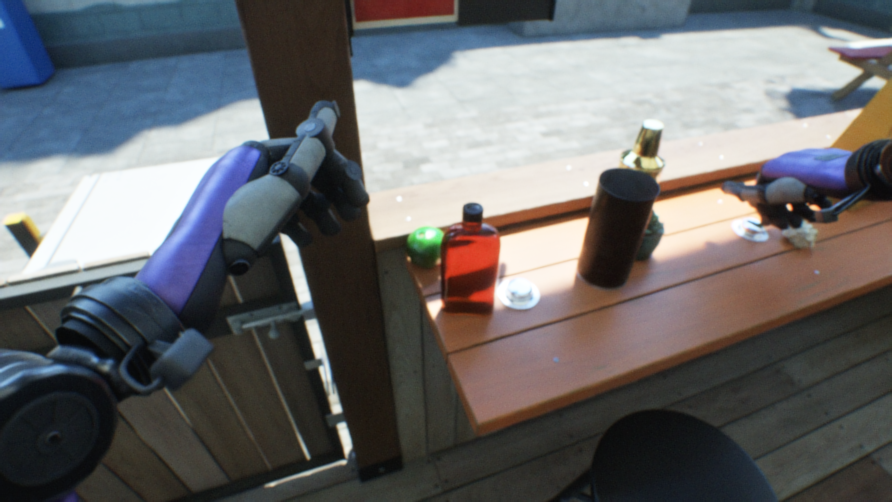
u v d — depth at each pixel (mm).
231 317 917
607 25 5751
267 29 575
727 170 1083
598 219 746
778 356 1847
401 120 3577
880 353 1859
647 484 753
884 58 3668
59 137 3335
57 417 243
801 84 4479
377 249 858
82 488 1138
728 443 806
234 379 1080
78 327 282
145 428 1080
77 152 3154
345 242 832
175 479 1250
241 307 931
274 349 1064
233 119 3580
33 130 3431
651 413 853
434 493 1426
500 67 4602
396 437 1344
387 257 904
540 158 3130
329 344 987
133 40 4649
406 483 1449
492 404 638
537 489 1438
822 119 1317
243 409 1161
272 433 1269
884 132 921
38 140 3296
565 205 961
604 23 5719
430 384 1247
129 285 306
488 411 630
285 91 631
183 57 4833
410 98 3926
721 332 742
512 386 661
